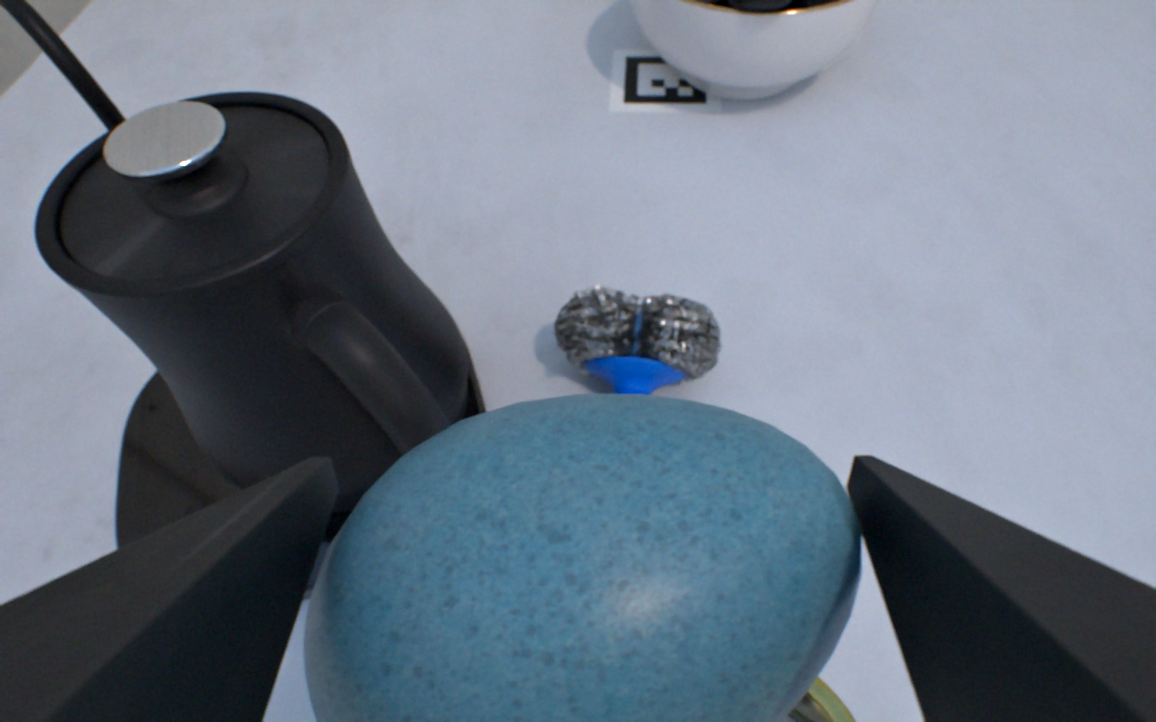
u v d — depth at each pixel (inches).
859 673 12.59
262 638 2.81
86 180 9.76
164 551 2.54
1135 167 20.04
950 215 19.21
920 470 14.85
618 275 18.39
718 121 22.00
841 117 21.88
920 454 15.06
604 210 19.85
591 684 2.55
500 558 2.68
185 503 14.05
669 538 2.71
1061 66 22.98
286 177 9.64
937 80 22.80
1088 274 17.80
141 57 25.40
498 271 18.64
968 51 23.68
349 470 12.18
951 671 2.59
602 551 2.66
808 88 22.82
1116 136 20.85
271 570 2.89
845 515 3.14
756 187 20.16
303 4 27.18
